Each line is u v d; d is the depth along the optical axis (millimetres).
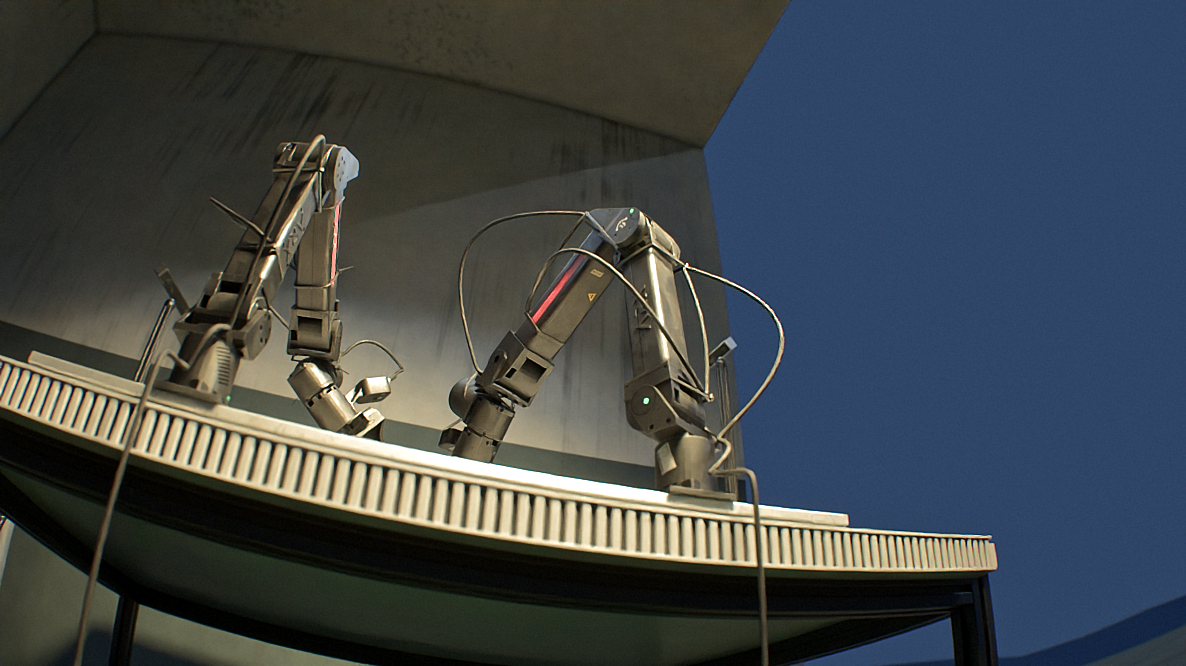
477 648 1086
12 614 1073
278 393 1742
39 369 379
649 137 2990
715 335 2404
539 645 997
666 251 805
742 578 543
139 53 2313
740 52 2601
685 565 501
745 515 585
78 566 820
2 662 983
